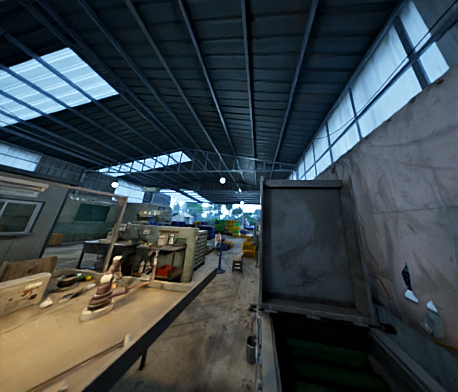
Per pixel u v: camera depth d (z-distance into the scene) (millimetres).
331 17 1569
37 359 615
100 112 4023
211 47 2144
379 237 1350
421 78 1152
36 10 2185
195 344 1355
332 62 1962
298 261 1122
